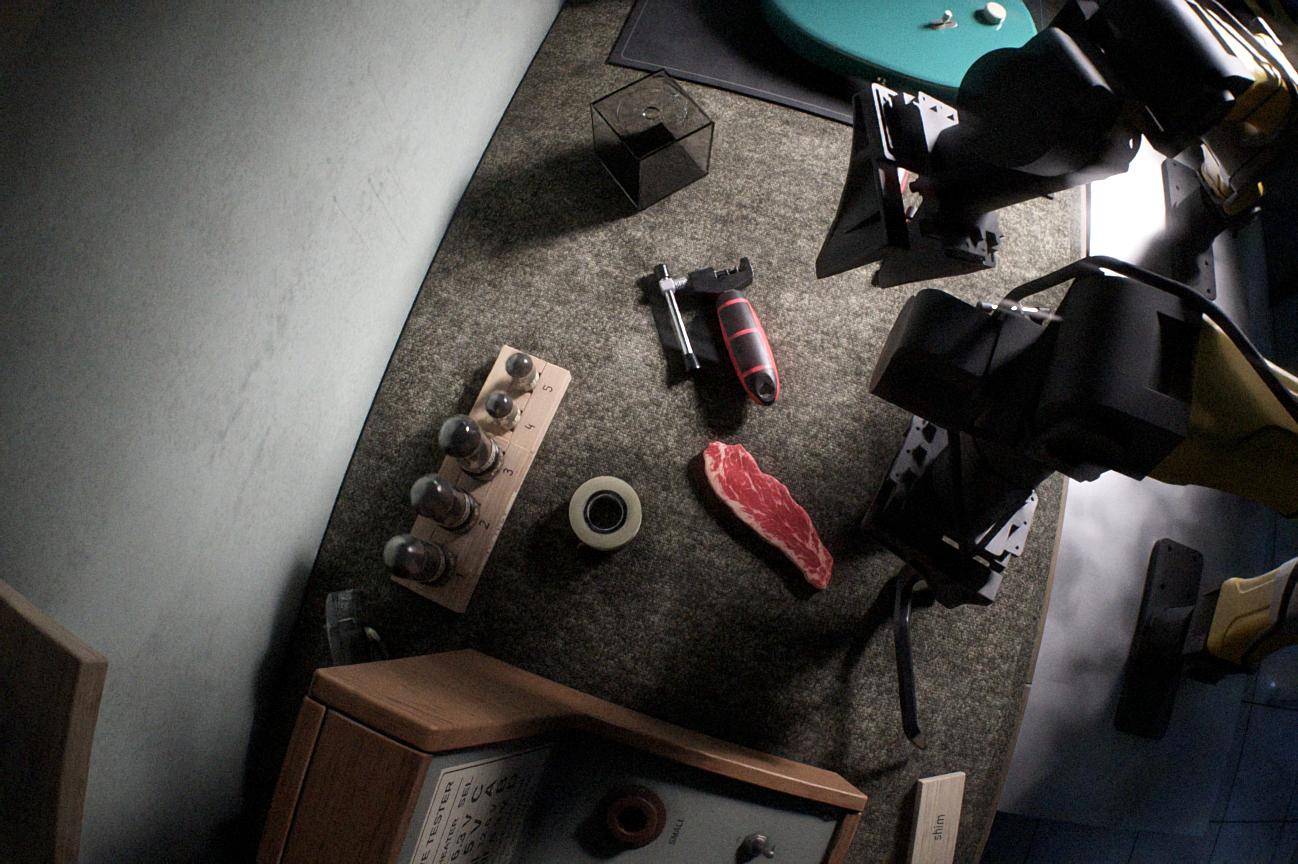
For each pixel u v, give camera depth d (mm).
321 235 435
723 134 658
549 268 618
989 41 636
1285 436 222
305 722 252
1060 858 1162
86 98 210
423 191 561
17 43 160
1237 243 708
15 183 188
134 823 333
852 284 616
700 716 520
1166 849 1147
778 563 552
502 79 635
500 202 636
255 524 447
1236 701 558
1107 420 259
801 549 545
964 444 384
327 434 523
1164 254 697
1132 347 256
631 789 424
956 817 484
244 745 478
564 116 663
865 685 526
